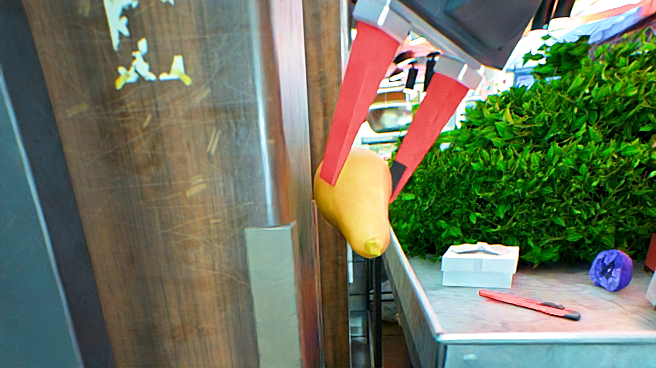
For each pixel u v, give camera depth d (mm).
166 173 338
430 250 910
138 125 329
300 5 467
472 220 777
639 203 729
